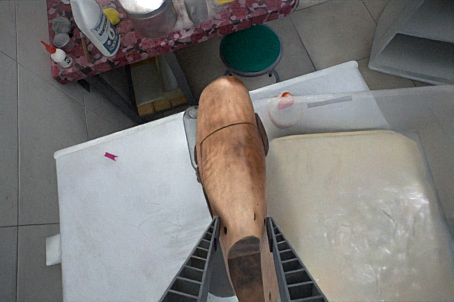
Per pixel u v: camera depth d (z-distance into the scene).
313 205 0.382
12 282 0.480
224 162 0.229
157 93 1.346
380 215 0.369
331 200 0.382
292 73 1.527
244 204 0.196
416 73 1.397
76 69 0.769
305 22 1.636
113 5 0.838
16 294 0.482
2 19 0.658
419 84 1.430
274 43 1.071
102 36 0.696
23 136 0.604
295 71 1.529
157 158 0.481
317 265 0.356
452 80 1.360
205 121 0.269
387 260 0.350
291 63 1.549
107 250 0.437
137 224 0.446
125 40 0.787
